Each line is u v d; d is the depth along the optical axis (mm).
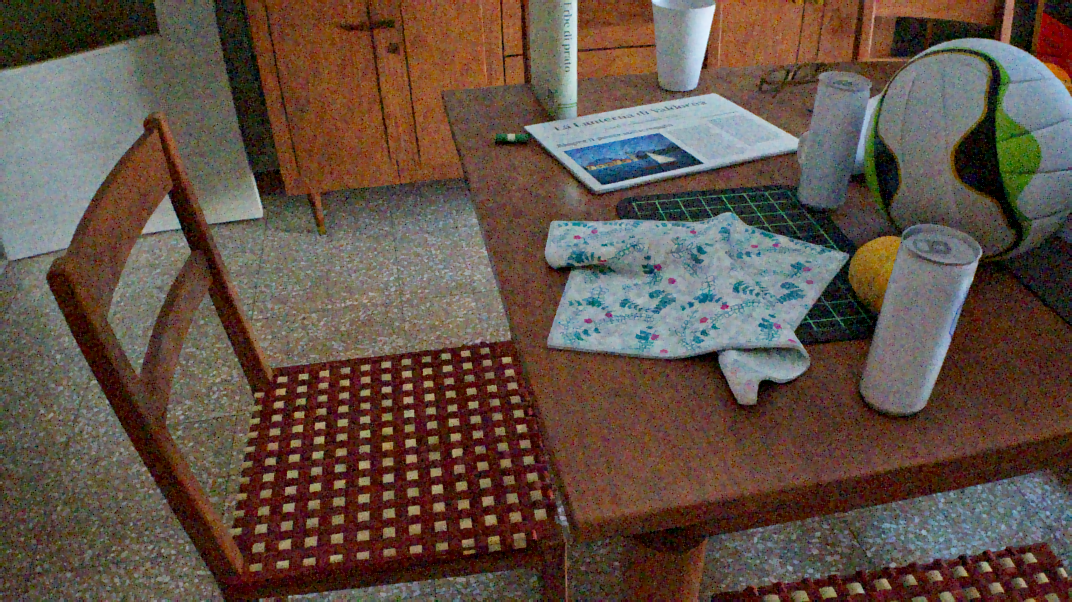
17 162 2180
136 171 816
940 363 554
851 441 565
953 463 556
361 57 2055
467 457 1000
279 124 2117
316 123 2137
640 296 710
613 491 529
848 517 1523
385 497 948
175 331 874
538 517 921
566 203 865
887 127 684
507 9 2060
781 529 1501
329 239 2412
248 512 932
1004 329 672
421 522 919
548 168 938
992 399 599
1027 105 607
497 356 1168
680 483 534
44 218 2325
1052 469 1613
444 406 1079
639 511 516
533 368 636
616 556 1454
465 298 2146
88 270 661
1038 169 616
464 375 1136
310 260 2313
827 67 1141
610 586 1402
